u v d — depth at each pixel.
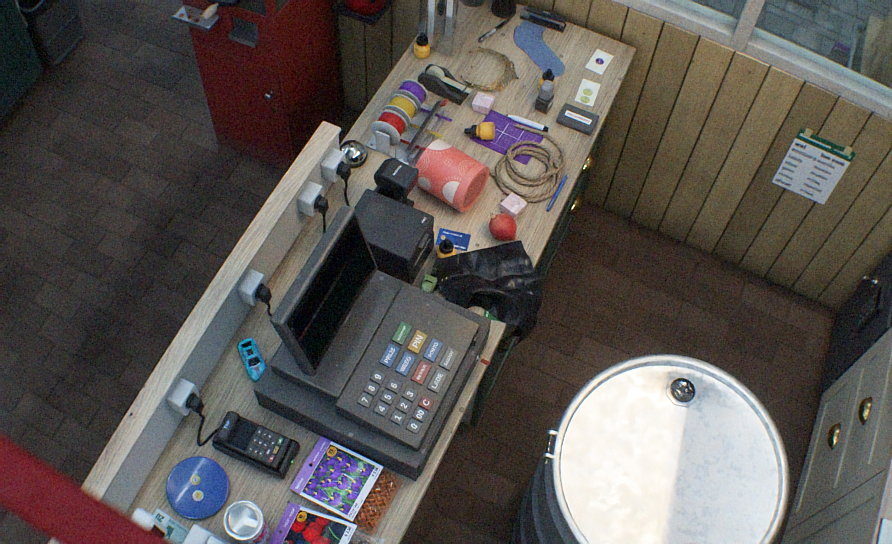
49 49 3.635
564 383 3.103
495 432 2.995
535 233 2.311
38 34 3.527
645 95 2.869
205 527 1.873
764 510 2.036
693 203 3.204
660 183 3.200
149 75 3.739
